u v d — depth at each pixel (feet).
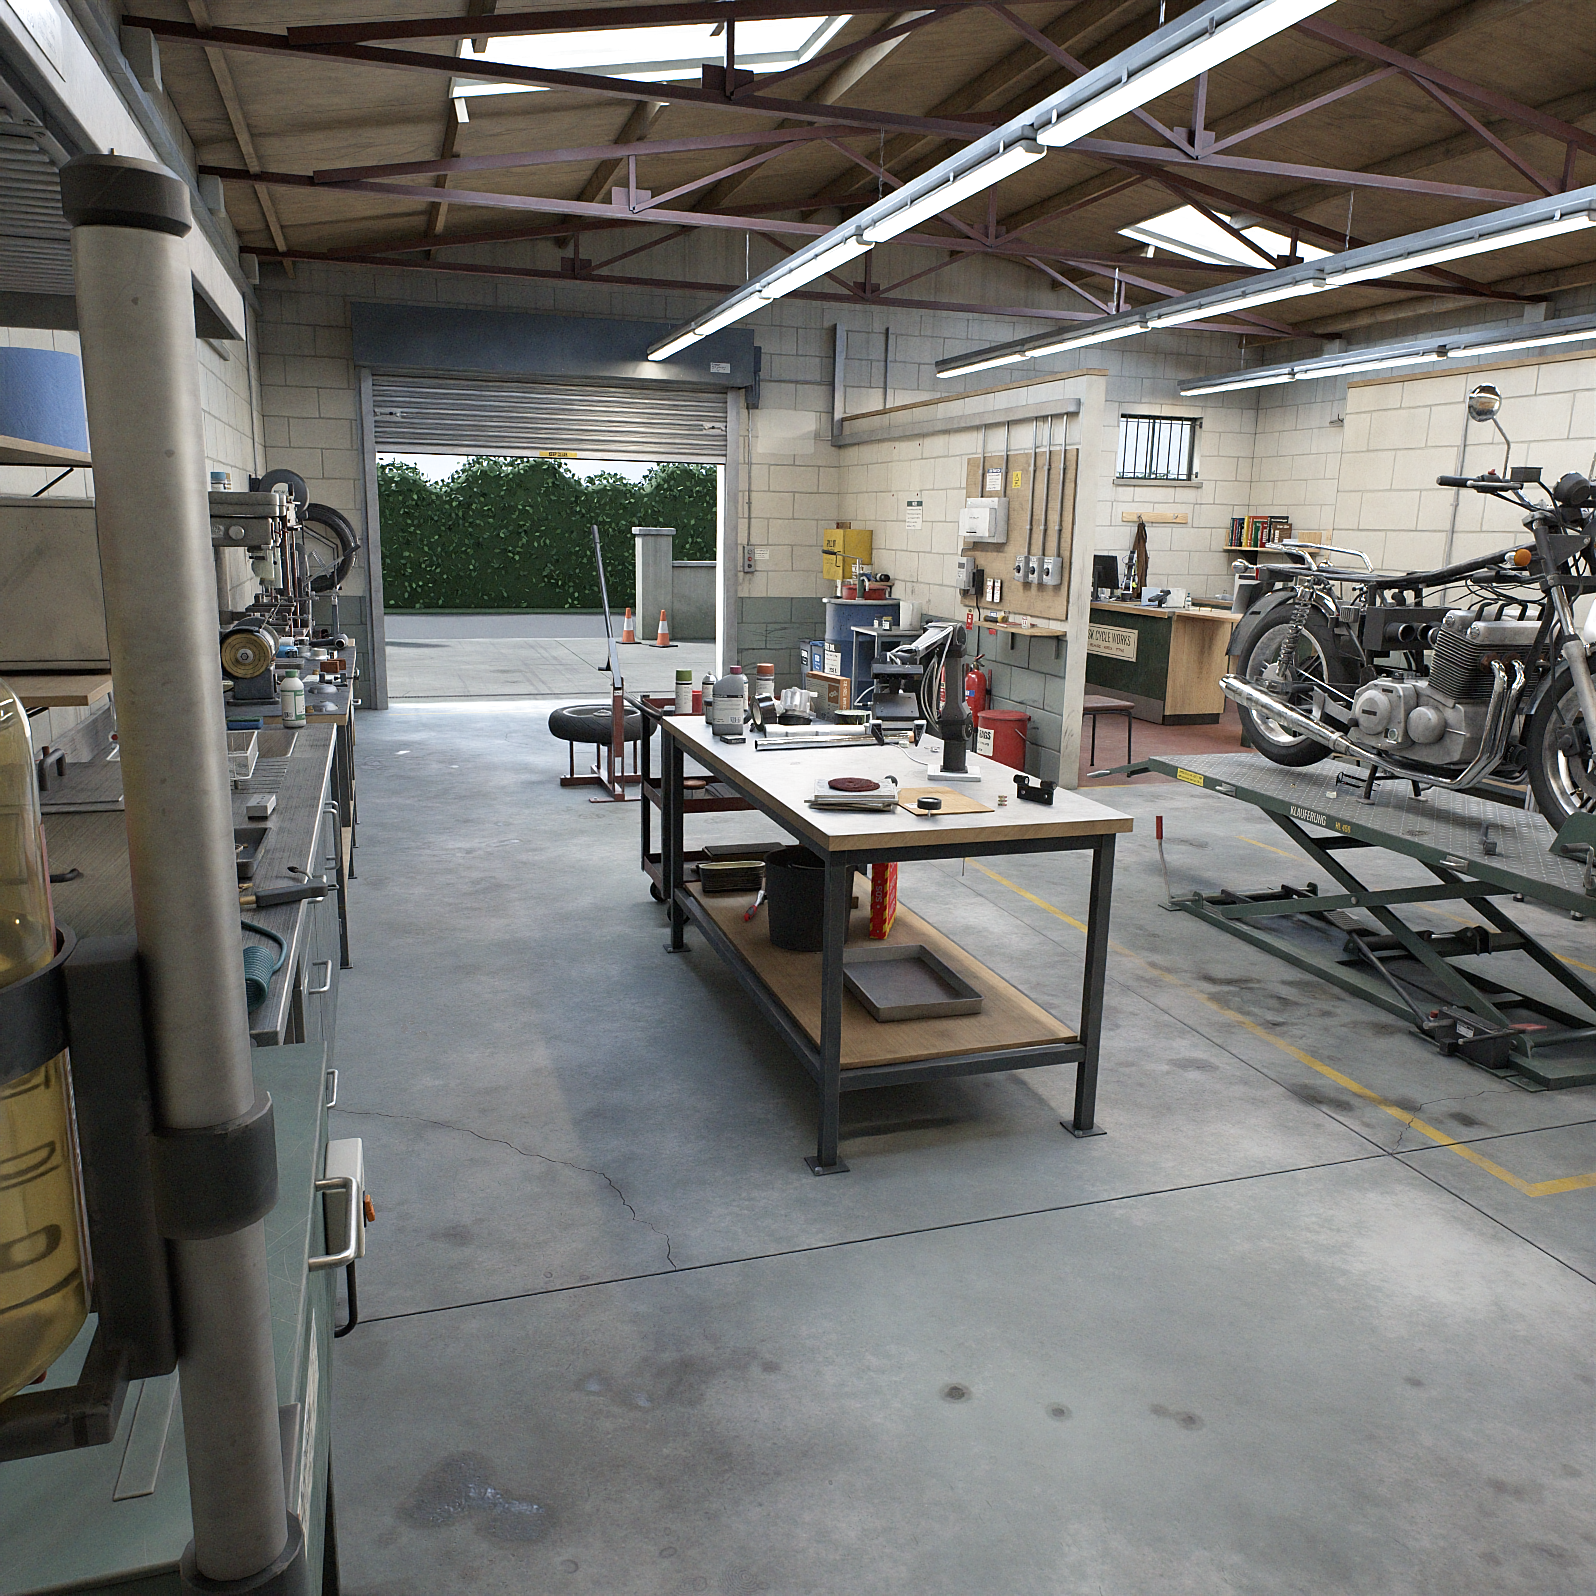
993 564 27.255
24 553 7.009
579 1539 6.486
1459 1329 8.355
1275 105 22.967
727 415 34.697
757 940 13.173
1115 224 31.701
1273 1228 9.517
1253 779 16.102
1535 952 13.953
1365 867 19.848
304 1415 3.403
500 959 14.916
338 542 32.581
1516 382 21.177
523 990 13.959
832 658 31.041
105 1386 1.061
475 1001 13.615
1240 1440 7.293
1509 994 14.203
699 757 13.641
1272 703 15.780
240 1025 1.103
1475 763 13.130
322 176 21.632
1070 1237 9.339
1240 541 39.963
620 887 17.920
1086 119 12.549
